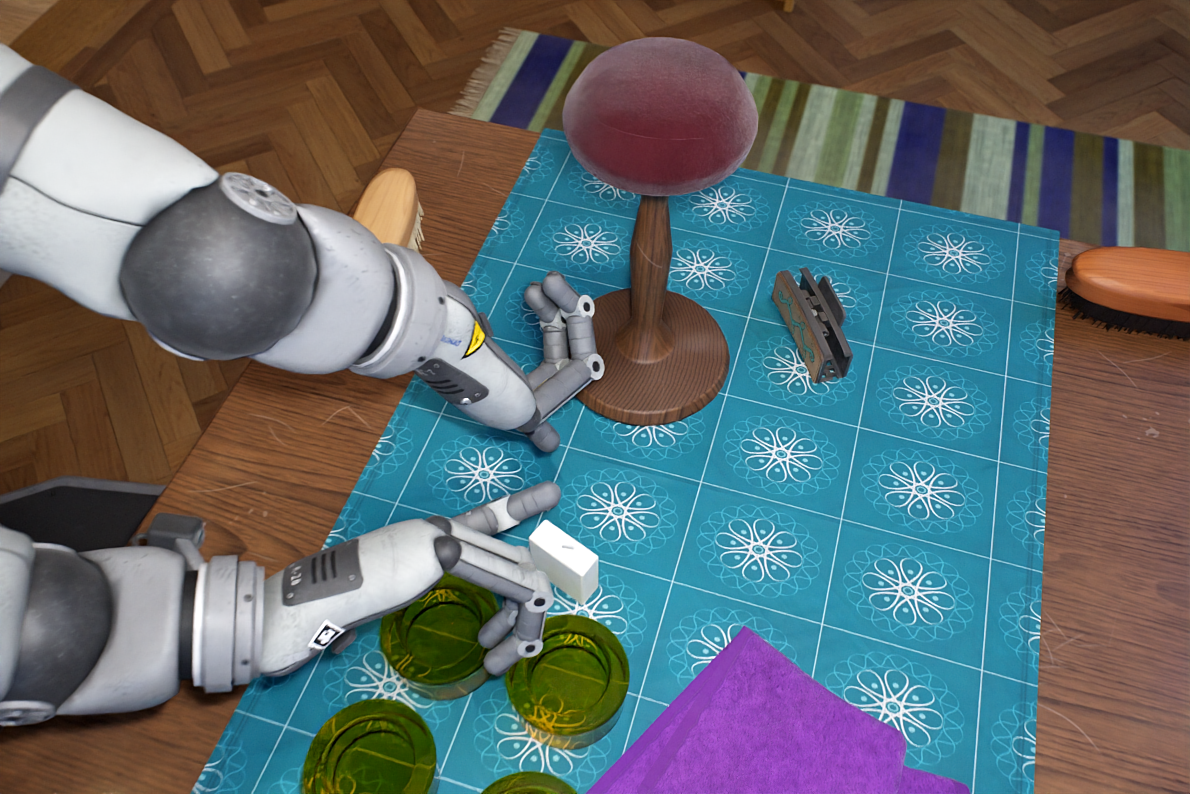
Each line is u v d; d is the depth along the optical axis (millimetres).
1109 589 673
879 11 2627
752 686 626
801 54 2519
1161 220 2154
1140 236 2126
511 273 844
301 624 486
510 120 2358
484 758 605
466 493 716
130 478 1775
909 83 2447
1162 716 623
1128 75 2461
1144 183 2224
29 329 1980
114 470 1785
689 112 559
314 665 640
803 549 689
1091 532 698
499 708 623
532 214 887
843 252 859
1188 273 779
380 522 702
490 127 959
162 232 389
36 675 440
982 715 621
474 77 2462
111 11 2616
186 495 716
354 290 442
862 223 880
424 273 471
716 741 607
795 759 590
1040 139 2314
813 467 729
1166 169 2250
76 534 1415
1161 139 2319
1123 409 761
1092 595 670
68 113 373
